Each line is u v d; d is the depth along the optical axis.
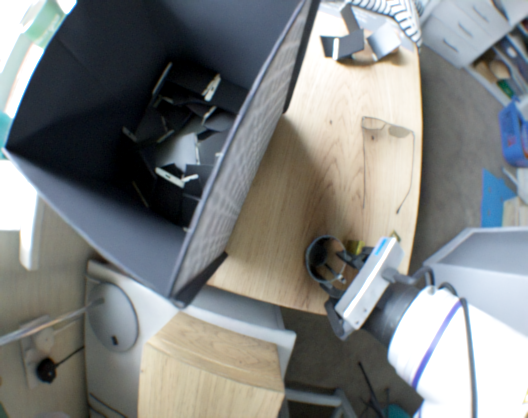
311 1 0.176
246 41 0.280
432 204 1.186
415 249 1.168
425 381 0.143
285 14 0.207
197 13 0.253
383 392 1.105
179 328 0.356
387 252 0.210
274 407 0.262
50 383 0.262
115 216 0.226
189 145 0.383
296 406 1.106
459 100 1.242
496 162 1.213
